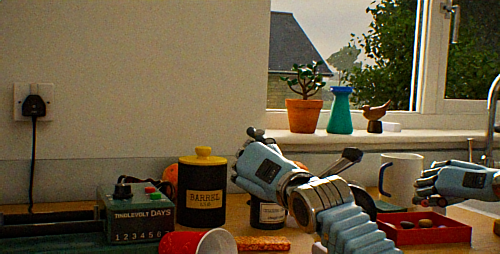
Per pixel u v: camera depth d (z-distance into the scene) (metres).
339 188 0.665
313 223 0.650
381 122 1.508
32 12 1.111
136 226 0.770
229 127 1.305
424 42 1.705
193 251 0.692
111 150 1.207
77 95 1.165
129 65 1.197
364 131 1.555
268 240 0.867
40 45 1.124
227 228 0.983
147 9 1.196
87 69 1.165
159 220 0.782
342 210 0.637
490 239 0.966
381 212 1.062
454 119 1.773
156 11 1.204
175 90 1.243
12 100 1.118
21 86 1.093
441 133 1.573
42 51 1.127
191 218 0.979
